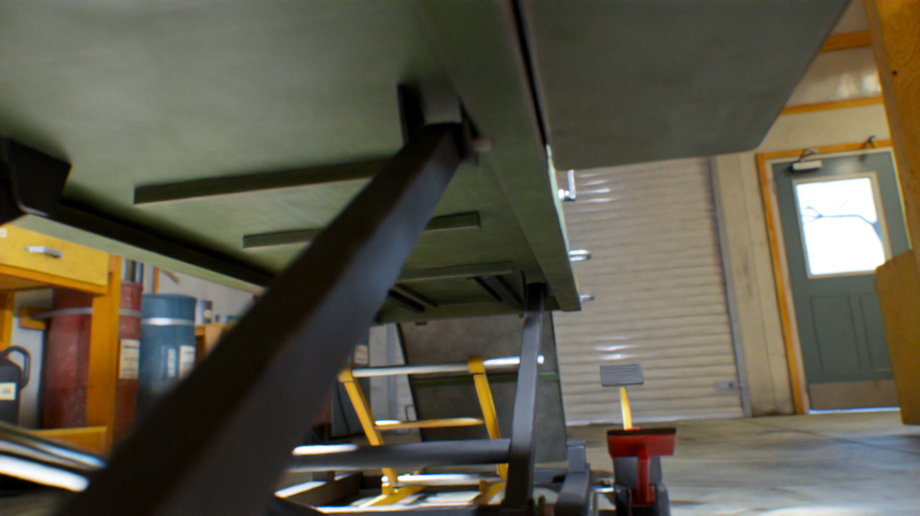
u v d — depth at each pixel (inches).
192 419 9.10
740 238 231.16
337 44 24.40
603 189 241.41
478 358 57.82
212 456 8.61
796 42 21.97
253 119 30.27
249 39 23.76
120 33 22.95
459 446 46.71
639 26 20.50
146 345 131.34
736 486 68.93
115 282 108.49
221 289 184.12
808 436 128.22
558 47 21.48
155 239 48.99
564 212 242.43
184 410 9.35
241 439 9.33
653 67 23.15
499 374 94.93
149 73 25.73
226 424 9.07
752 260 229.04
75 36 22.98
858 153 229.33
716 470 83.14
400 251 18.16
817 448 104.04
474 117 26.14
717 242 230.26
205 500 8.37
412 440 188.49
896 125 113.32
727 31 21.06
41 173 32.35
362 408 62.47
